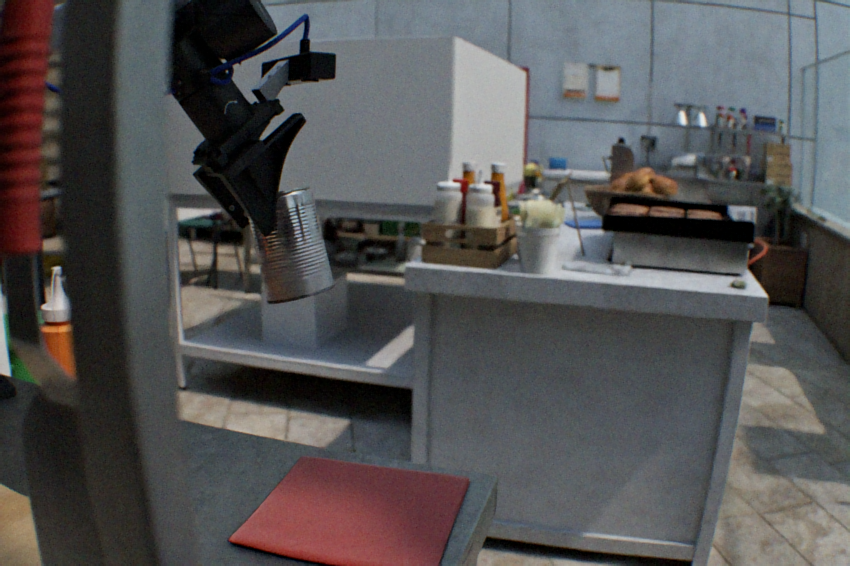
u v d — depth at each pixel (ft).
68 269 0.590
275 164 2.278
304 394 10.524
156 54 0.583
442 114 8.353
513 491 6.504
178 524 0.673
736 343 5.604
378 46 8.406
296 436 9.070
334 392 10.653
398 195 8.714
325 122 8.800
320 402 10.244
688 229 6.006
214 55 2.154
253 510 2.001
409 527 1.919
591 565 6.346
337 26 22.455
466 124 8.950
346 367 9.496
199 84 2.113
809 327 14.692
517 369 6.256
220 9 2.043
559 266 6.216
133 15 0.542
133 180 0.576
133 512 0.628
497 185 6.294
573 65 20.594
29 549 1.611
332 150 8.847
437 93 8.318
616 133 20.713
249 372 11.347
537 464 6.382
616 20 20.000
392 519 1.959
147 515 0.626
